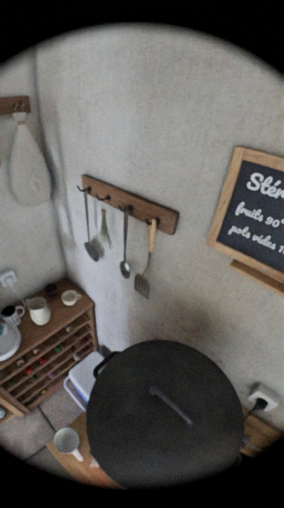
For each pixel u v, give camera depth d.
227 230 0.473
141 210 0.624
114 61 0.482
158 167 0.545
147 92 0.467
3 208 0.929
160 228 0.600
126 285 0.928
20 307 1.122
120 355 0.514
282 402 0.566
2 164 0.835
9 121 0.770
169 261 0.668
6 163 0.845
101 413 0.401
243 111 0.352
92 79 0.559
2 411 1.188
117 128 0.582
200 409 0.403
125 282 0.923
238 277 0.516
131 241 0.764
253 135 0.360
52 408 1.405
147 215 0.615
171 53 0.383
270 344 0.525
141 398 0.418
